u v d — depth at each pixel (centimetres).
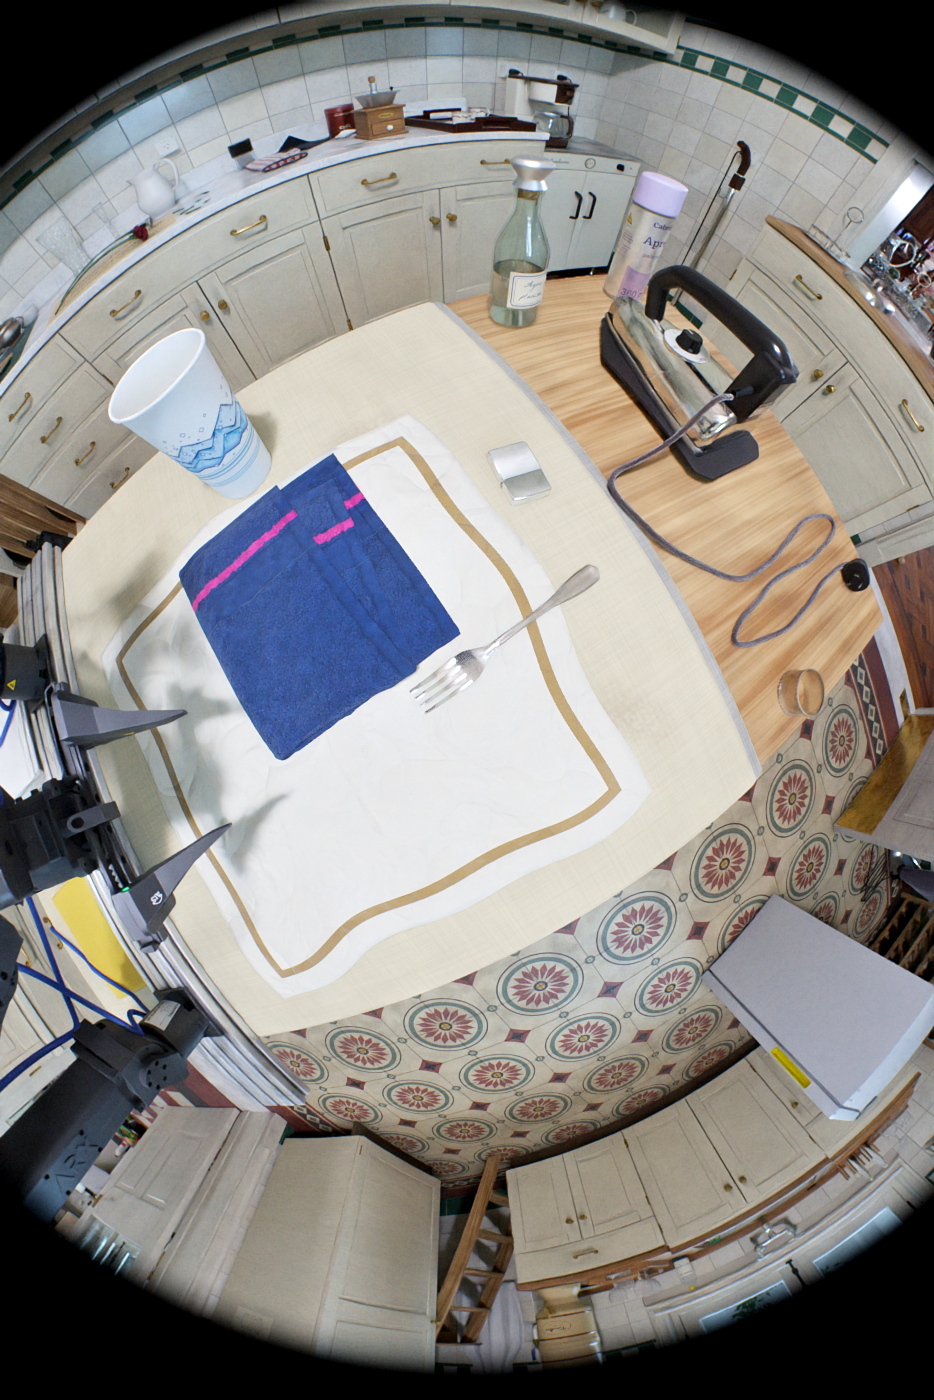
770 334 17.5
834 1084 30.6
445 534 30.7
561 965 108.0
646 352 28.6
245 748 29.3
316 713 27.6
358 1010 27.9
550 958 108.1
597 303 34.5
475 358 32.1
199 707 29.3
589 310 34.3
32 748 25.0
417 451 31.1
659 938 109.1
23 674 22.1
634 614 30.7
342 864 28.9
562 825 29.5
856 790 114.1
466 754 29.7
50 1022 30.4
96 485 87.0
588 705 30.1
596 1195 57.5
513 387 31.9
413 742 29.7
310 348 101.1
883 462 62.7
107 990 26.2
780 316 62.4
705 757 30.1
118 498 30.5
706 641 31.8
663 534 32.3
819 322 51.8
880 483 68.0
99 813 14.1
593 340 33.9
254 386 31.6
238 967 27.8
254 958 27.9
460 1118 101.0
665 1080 103.6
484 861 29.2
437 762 29.6
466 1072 103.6
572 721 30.0
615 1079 103.9
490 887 29.0
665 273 20.6
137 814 28.5
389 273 84.6
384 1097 101.3
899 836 76.8
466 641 30.2
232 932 28.0
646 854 29.5
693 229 71.8
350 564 29.2
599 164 54.7
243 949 27.9
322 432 31.2
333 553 29.2
